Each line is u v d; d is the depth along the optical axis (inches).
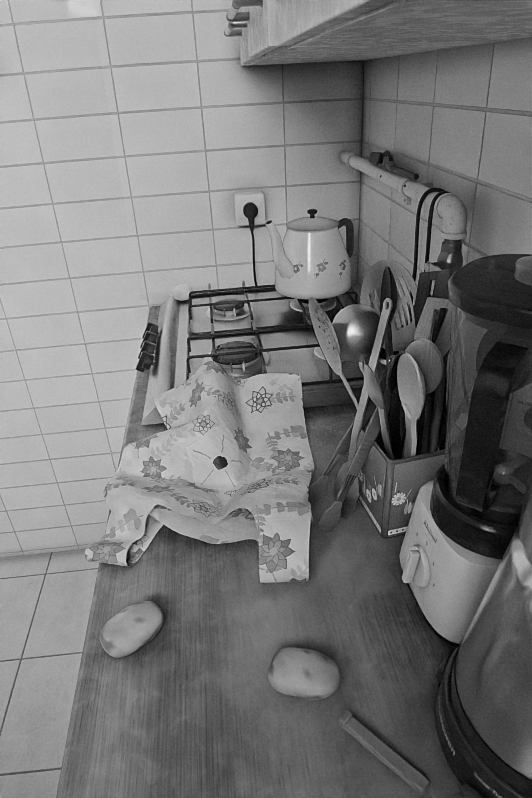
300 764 19.17
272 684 20.98
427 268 32.42
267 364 42.46
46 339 60.63
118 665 22.90
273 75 49.92
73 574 73.28
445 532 22.03
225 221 56.33
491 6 12.88
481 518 20.98
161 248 56.99
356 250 59.55
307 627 24.14
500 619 15.55
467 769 17.39
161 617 23.63
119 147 51.57
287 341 46.04
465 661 17.74
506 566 15.61
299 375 38.69
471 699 17.07
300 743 19.81
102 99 49.30
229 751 19.67
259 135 52.47
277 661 21.22
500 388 15.55
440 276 25.89
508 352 16.09
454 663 19.08
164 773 19.09
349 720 20.01
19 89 48.06
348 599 25.34
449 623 22.26
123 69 48.30
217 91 50.09
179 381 40.81
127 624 22.84
